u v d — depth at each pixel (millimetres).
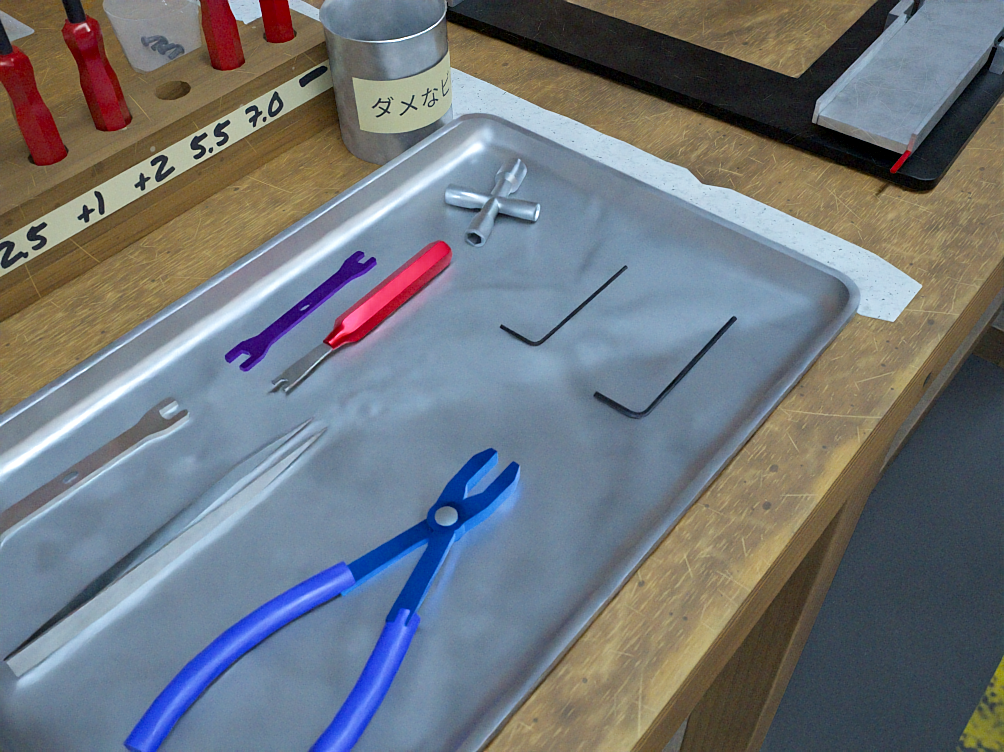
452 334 374
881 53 478
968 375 1393
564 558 307
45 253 388
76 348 377
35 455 337
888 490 1261
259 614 288
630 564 289
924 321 382
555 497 323
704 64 497
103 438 342
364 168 454
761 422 328
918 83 460
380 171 422
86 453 338
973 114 463
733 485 330
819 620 1138
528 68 511
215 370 363
